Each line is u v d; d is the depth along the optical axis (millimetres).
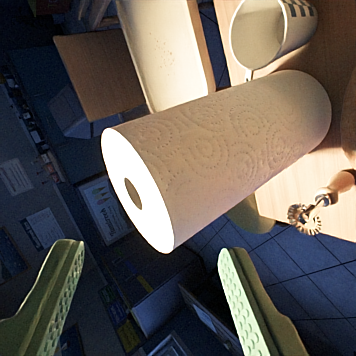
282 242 1507
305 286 1508
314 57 287
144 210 216
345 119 252
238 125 213
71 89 1775
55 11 2639
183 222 183
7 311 3345
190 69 455
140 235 3558
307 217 259
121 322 2705
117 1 545
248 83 275
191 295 2209
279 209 442
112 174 261
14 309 3393
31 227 3397
